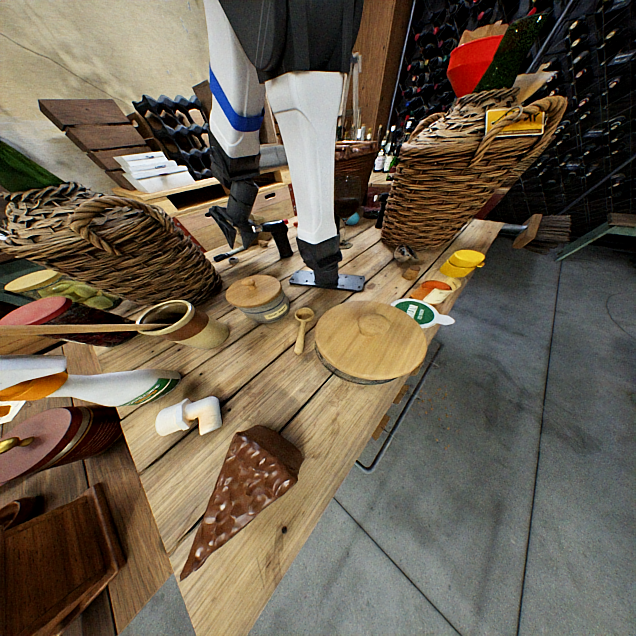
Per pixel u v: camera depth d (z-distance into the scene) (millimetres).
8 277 869
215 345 312
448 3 1196
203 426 210
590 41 1050
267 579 147
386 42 1250
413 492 670
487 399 866
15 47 795
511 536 583
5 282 871
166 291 331
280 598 539
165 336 235
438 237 426
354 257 500
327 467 192
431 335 299
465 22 1126
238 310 383
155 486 193
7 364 131
